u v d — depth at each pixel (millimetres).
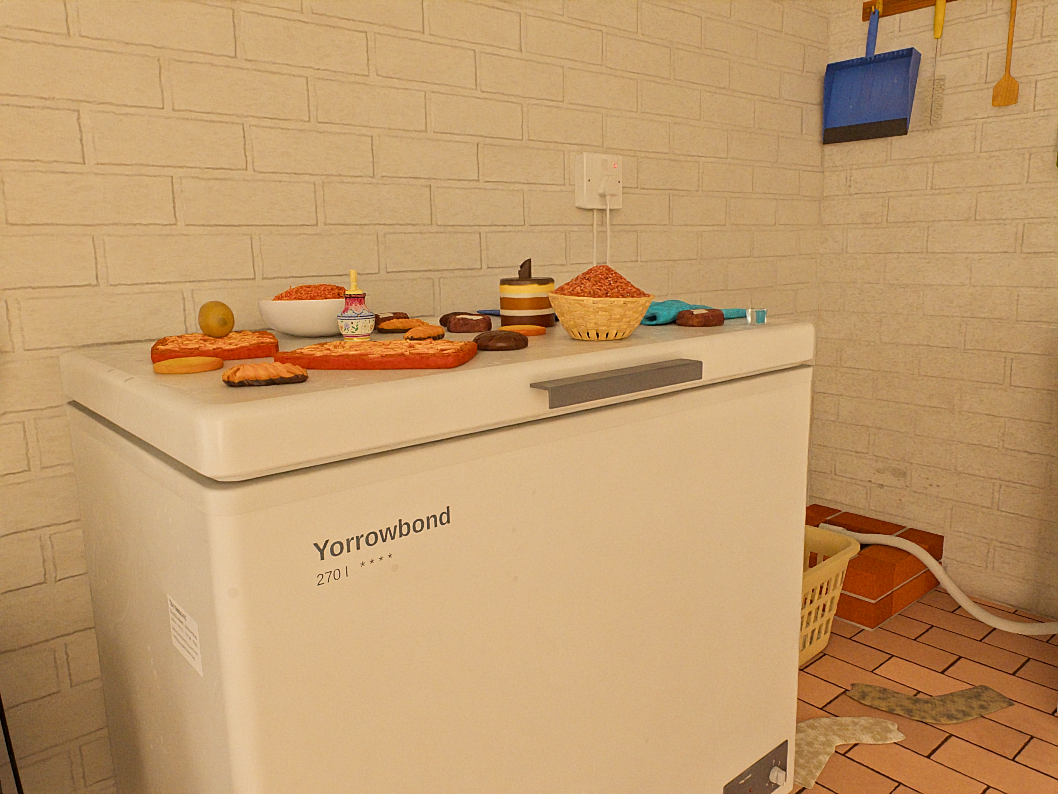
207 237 1246
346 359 844
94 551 1062
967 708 1678
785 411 1217
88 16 1105
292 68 1299
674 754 1140
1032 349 2024
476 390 821
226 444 660
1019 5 1945
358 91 1379
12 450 1111
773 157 2203
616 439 974
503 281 1230
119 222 1162
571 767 997
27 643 1154
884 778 1480
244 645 695
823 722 1640
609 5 1735
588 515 959
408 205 1472
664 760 1126
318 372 833
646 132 1861
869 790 1449
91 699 1220
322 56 1330
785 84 2196
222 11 1218
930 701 1706
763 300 2259
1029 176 1977
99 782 1244
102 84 1126
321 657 744
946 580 2065
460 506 829
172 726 868
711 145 2021
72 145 1112
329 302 1126
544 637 936
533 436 883
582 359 920
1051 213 1953
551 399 845
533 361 883
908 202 2206
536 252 1688
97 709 1228
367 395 741
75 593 1187
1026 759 1525
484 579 864
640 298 1025
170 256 1214
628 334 1067
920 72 2137
